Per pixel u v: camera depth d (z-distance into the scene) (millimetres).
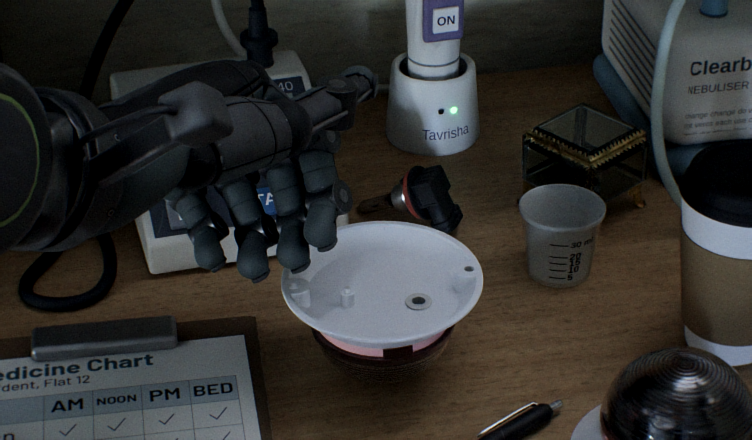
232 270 916
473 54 1133
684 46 945
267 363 843
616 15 1037
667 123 972
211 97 579
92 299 884
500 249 933
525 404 814
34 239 622
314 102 748
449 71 1010
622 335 862
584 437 778
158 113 568
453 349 852
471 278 806
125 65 1080
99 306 887
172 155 674
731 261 792
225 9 1074
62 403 810
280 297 894
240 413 802
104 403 810
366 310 801
